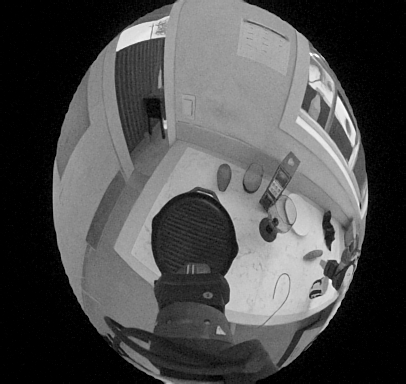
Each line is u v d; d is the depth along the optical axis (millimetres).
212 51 333
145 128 2047
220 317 91
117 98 1101
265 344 683
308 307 269
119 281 934
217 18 183
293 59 205
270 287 357
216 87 452
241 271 389
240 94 438
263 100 413
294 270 384
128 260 357
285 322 265
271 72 312
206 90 475
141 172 1714
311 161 464
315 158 439
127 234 404
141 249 387
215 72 403
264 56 273
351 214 379
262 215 505
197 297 128
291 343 506
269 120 460
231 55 326
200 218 467
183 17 177
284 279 368
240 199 534
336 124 2025
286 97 352
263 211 515
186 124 615
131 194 1512
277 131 474
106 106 765
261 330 820
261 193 562
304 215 512
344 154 2325
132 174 1675
